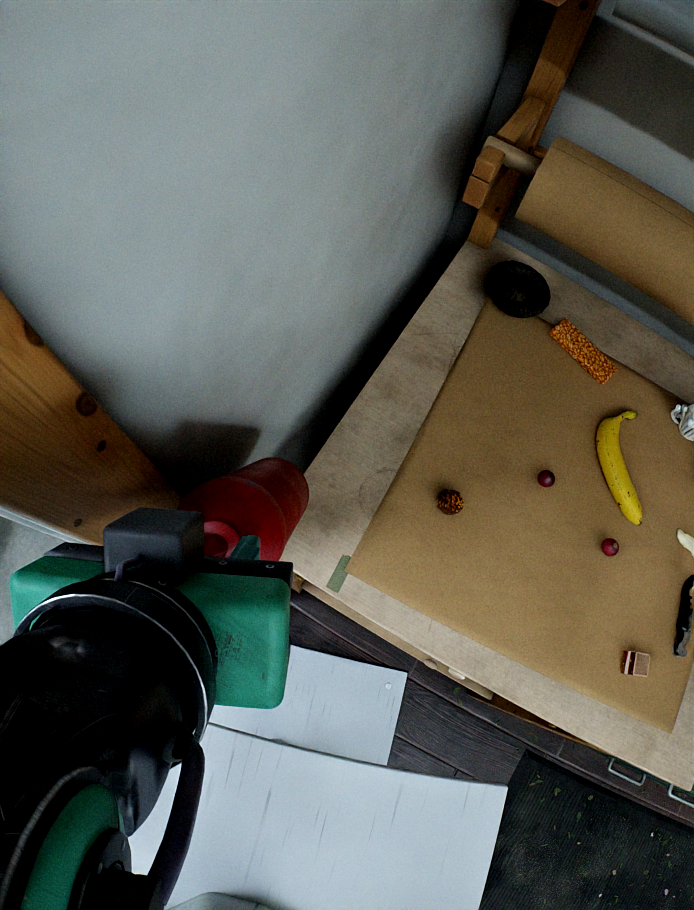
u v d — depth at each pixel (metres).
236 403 0.409
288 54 0.202
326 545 0.566
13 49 0.098
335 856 0.420
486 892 1.083
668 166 0.533
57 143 0.131
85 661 0.107
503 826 1.164
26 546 1.358
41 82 0.112
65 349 0.191
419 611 0.544
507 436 0.640
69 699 0.093
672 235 0.407
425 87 0.371
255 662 0.161
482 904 1.067
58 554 0.184
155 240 0.205
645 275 0.444
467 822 0.442
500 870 1.110
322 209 0.344
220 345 0.324
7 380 0.152
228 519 0.296
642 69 0.453
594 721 0.506
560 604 0.559
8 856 0.050
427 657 1.172
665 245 0.412
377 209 0.452
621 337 0.728
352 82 0.268
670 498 0.626
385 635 1.186
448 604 0.550
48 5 0.097
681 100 0.455
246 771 0.449
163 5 0.129
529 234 0.763
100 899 0.060
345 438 0.619
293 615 1.366
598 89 0.506
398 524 0.582
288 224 0.312
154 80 0.149
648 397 0.688
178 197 0.202
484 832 0.438
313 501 0.585
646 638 0.548
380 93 0.309
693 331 0.714
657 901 1.062
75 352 0.198
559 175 0.426
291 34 0.194
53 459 0.199
